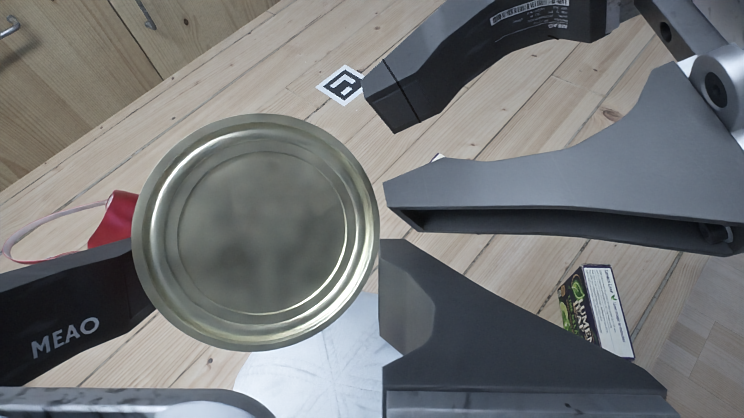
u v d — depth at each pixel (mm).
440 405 55
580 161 94
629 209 85
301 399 294
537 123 554
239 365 425
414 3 728
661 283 424
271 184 119
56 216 413
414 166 537
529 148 533
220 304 118
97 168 595
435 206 108
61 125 931
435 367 63
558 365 63
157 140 613
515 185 99
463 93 598
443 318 79
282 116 114
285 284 125
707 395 998
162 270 109
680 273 427
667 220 100
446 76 139
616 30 635
